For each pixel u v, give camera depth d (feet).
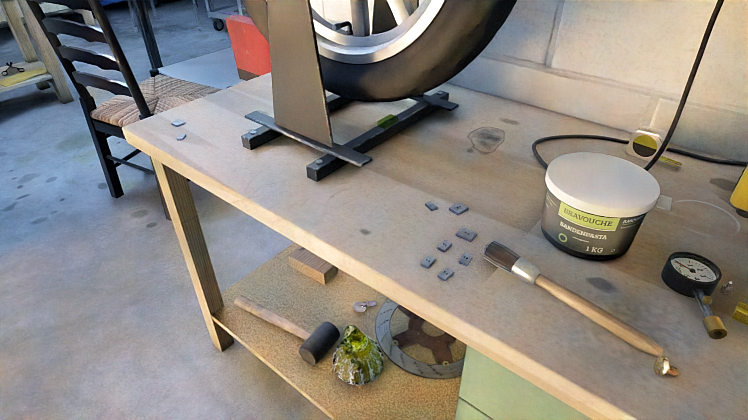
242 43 5.272
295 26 2.368
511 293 1.851
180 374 4.286
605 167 2.034
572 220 1.924
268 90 3.574
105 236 5.920
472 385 2.091
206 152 2.810
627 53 2.756
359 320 4.092
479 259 2.013
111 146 7.846
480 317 1.756
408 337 3.923
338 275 4.546
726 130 2.618
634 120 2.905
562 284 1.886
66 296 5.096
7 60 11.522
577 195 1.868
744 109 2.525
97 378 4.267
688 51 2.560
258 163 2.696
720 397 1.480
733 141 2.620
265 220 2.392
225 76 8.248
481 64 3.399
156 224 6.103
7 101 9.460
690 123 2.715
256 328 4.040
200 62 8.864
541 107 3.255
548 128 2.989
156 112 5.783
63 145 7.903
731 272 1.925
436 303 1.815
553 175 1.989
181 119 3.186
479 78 3.461
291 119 2.751
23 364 4.401
